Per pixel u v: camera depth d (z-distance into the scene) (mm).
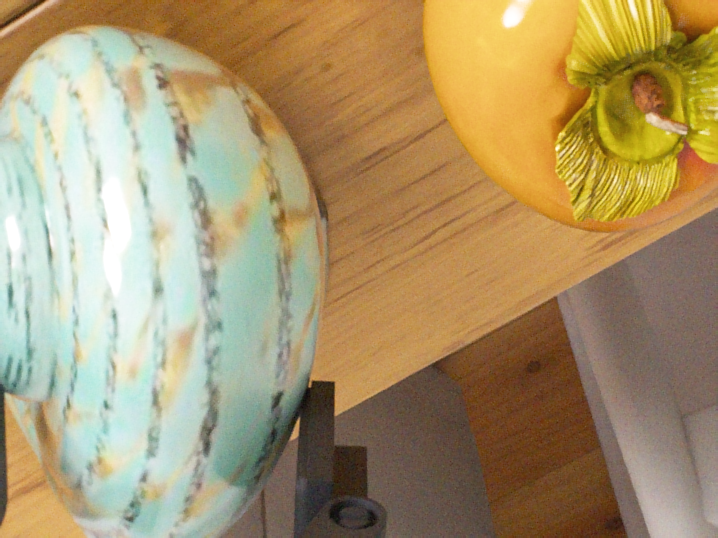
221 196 258
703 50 266
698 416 603
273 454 280
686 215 364
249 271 260
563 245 364
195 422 259
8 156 272
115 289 253
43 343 269
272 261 264
